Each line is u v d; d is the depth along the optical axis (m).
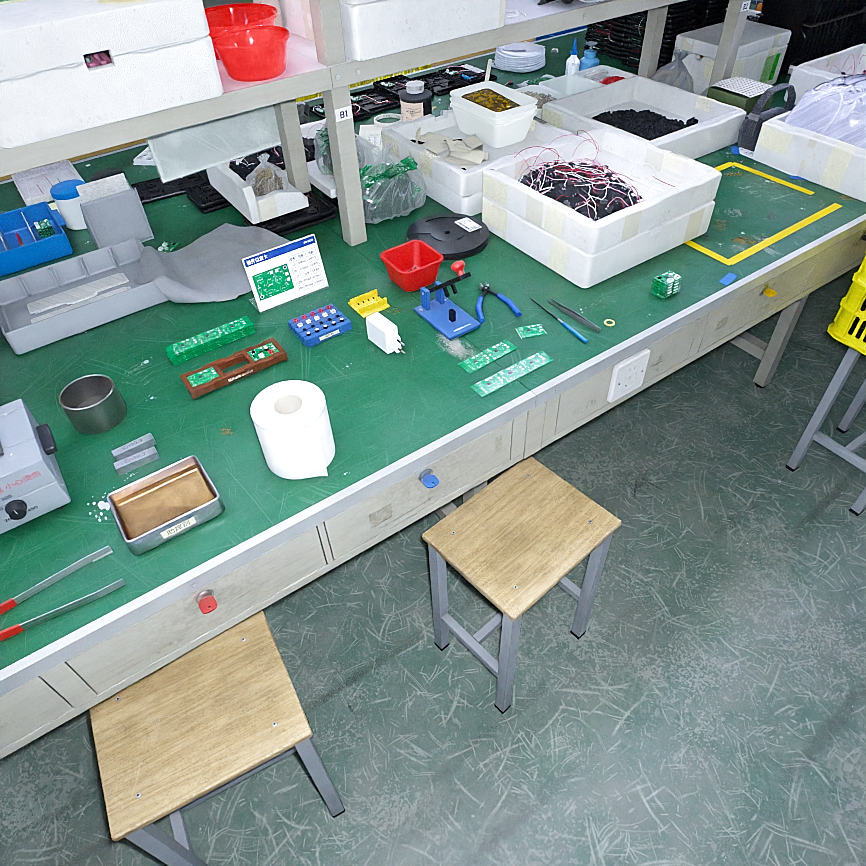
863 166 1.420
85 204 1.345
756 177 1.557
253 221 1.418
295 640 1.564
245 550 0.850
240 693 1.021
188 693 1.024
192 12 0.960
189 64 0.999
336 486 0.922
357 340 1.160
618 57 2.223
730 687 1.443
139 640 0.839
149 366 1.131
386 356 1.125
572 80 1.955
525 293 1.244
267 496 0.914
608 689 1.452
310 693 1.471
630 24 2.112
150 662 0.878
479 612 1.598
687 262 1.300
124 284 1.316
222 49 1.247
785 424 2.008
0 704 0.762
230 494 0.919
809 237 1.352
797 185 1.520
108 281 1.318
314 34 1.129
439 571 1.288
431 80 2.134
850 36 2.112
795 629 1.533
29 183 1.687
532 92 1.881
